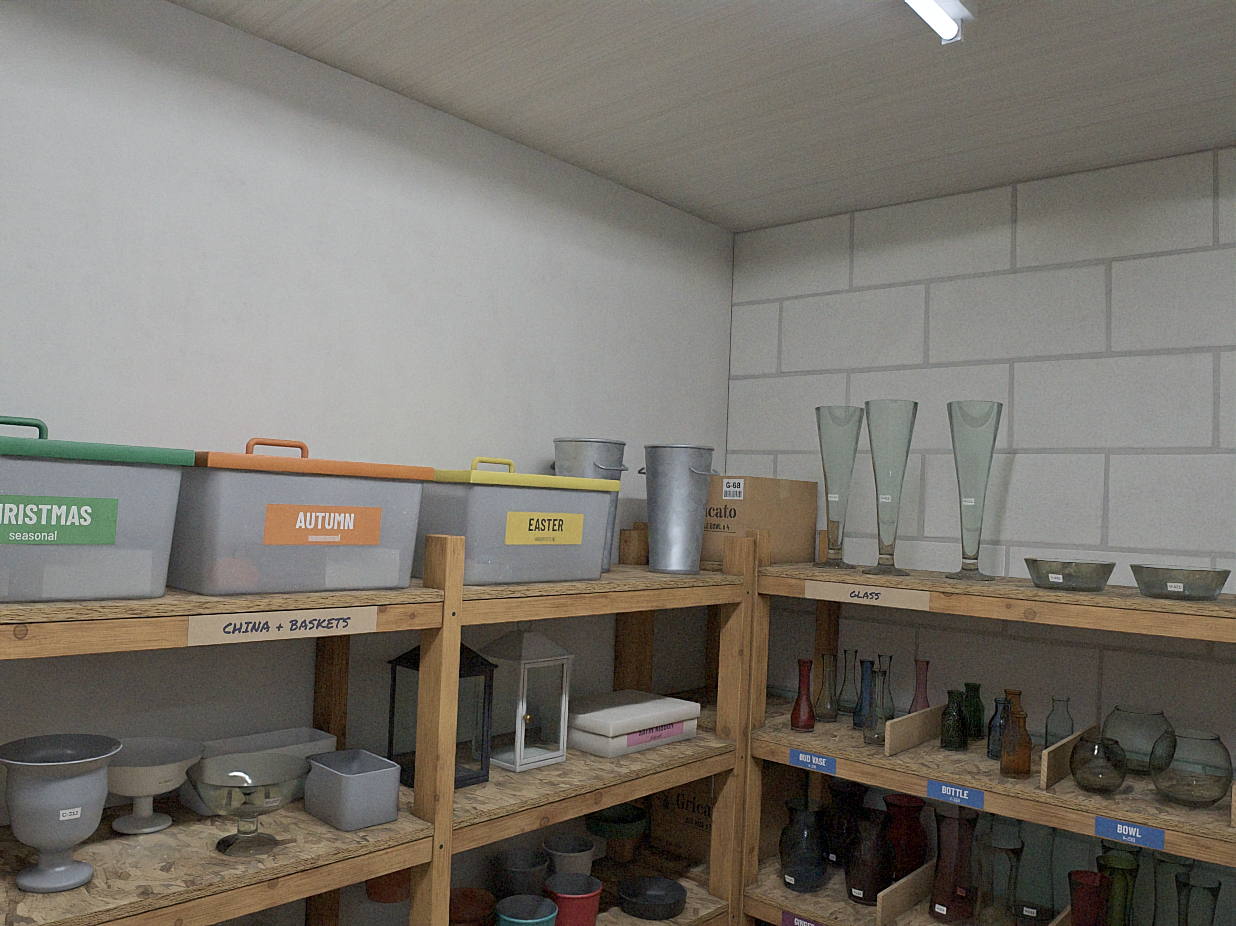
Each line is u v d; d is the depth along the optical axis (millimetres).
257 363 1741
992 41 1627
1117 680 2092
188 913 1244
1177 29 1536
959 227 2408
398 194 1971
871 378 2551
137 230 1573
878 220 2562
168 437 1618
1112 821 1705
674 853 2439
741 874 2233
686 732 2210
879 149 2158
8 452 1102
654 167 2351
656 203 2606
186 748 1542
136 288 1574
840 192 2468
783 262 2760
